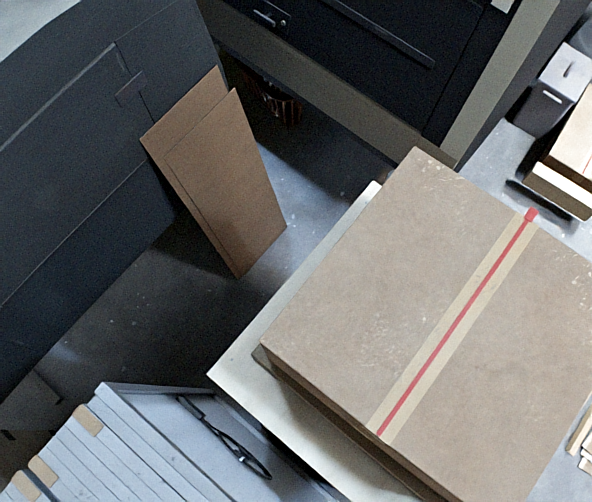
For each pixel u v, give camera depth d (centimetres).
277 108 259.1
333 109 202.9
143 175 161.7
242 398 109.3
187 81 150.1
